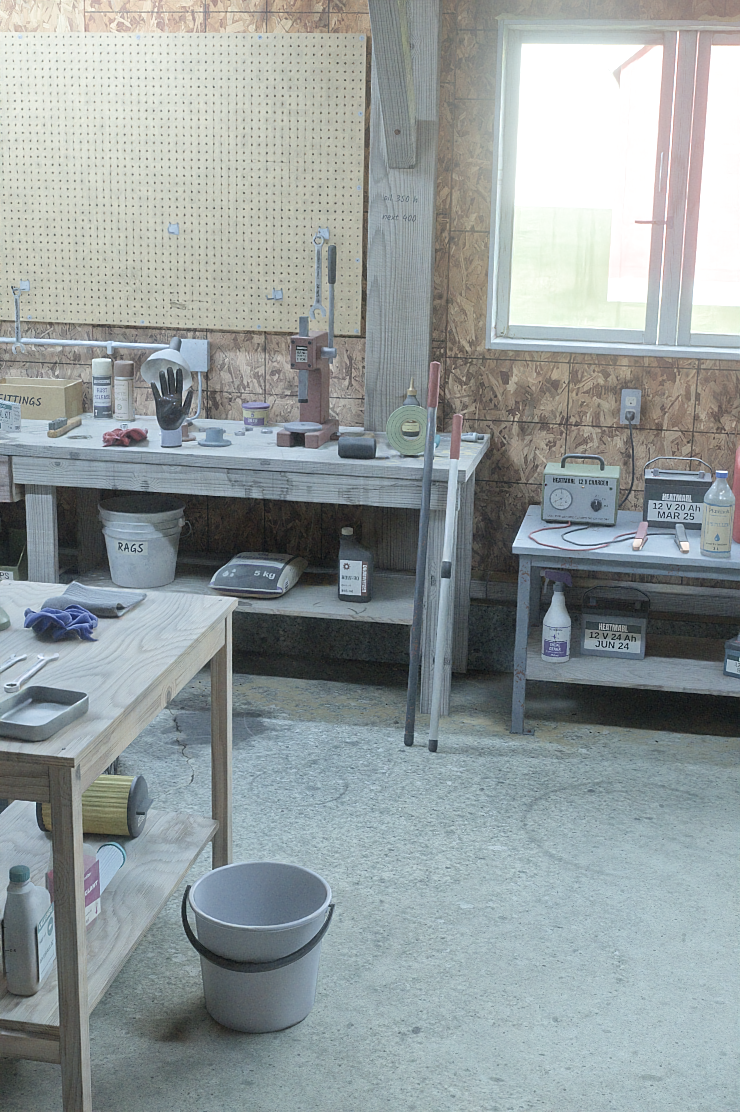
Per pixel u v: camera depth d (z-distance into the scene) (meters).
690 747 4.318
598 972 3.087
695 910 3.357
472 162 4.664
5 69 4.849
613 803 3.922
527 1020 2.906
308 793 3.942
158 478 4.473
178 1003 2.938
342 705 4.595
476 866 3.549
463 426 4.879
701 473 4.449
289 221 4.795
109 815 3.114
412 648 4.274
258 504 5.081
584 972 3.086
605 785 4.036
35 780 2.338
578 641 4.669
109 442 4.499
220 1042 2.810
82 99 4.825
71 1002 2.424
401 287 4.744
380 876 3.488
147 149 4.825
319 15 4.641
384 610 4.556
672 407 4.734
